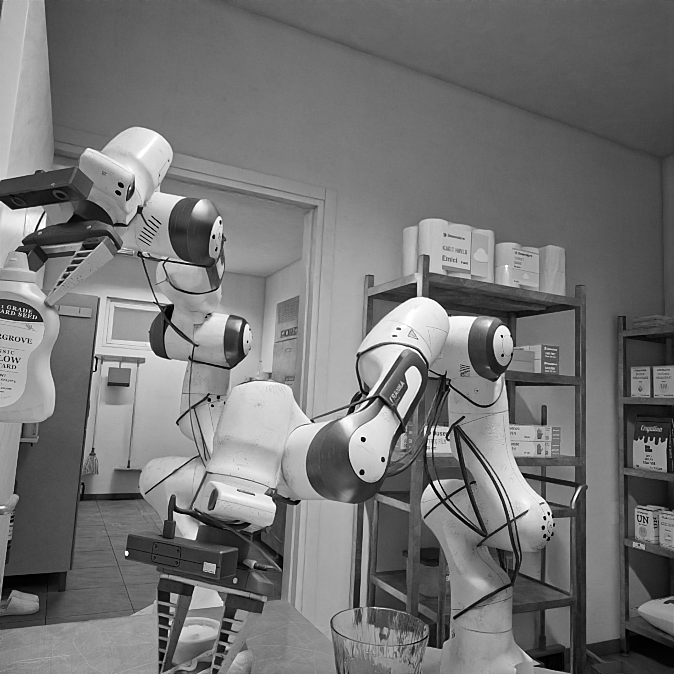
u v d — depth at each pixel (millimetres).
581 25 2378
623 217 3342
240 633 586
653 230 3453
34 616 3079
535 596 2201
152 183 808
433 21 2402
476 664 985
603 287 3213
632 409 3230
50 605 3246
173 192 4591
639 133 3250
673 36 2416
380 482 665
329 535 2349
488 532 1002
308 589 2279
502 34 2461
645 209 3437
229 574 561
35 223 1602
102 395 6581
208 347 1182
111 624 816
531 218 3013
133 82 2160
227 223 5332
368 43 2570
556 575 2872
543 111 3069
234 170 2298
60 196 666
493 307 2770
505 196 2946
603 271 3224
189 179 2238
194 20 2288
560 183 3134
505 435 1030
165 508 1208
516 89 2874
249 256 6523
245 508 589
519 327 2909
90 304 3683
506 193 2951
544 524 969
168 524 597
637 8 2263
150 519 5604
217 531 628
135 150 789
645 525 2953
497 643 990
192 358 1189
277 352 4557
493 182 2918
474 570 1023
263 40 2415
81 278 660
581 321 2453
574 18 2339
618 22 2349
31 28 1086
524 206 2999
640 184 3437
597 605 2977
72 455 3560
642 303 3349
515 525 965
